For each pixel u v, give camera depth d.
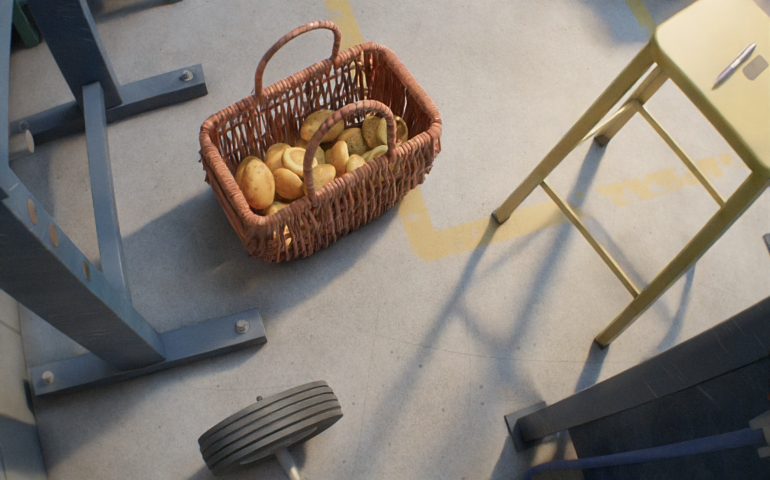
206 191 1.374
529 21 1.632
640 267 1.404
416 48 1.560
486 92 1.531
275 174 1.268
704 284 1.405
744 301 1.400
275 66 1.505
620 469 0.956
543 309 1.348
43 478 1.096
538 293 1.360
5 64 0.502
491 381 1.283
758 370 0.587
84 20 1.097
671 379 0.676
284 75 1.498
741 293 1.407
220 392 1.226
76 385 1.150
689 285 1.400
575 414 0.966
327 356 1.273
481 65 1.560
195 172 1.388
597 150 1.504
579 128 1.044
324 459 1.199
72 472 1.131
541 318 1.340
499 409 1.264
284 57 1.517
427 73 1.535
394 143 1.118
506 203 1.346
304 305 1.305
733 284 1.413
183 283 1.297
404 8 1.605
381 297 1.326
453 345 1.304
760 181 0.784
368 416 1.237
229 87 1.474
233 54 1.509
